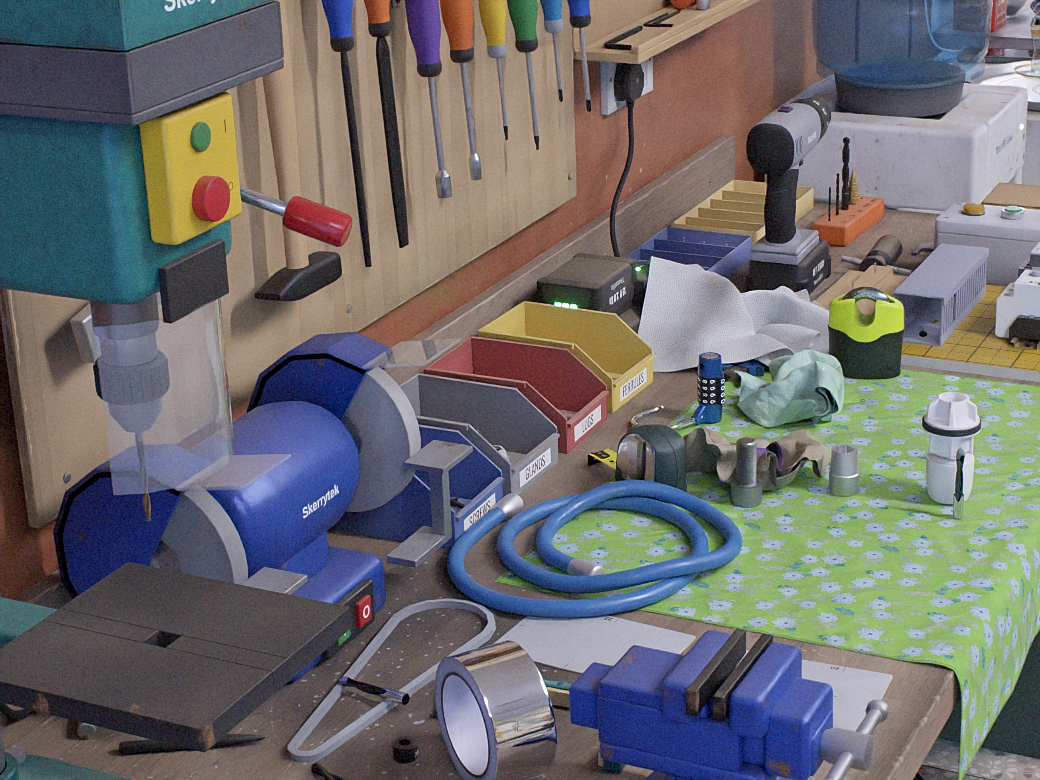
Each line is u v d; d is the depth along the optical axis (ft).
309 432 5.738
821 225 9.143
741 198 9.678
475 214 7.491
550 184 8.030
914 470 6.813
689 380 7.672
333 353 5.971
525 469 6.776
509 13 7.382
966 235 8.528
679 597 6.025
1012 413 7.244
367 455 6.101
